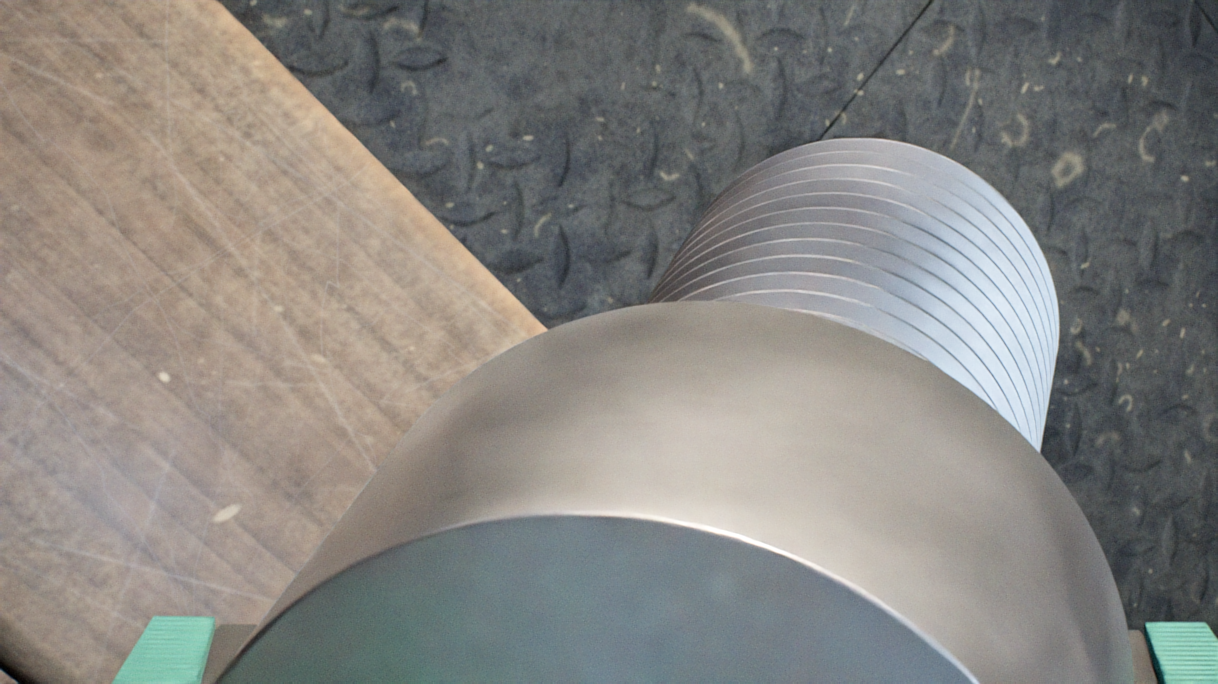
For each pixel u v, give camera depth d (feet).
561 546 0.264
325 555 0.284
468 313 0.847
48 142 0.768
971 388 0.379
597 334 0.317
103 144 0.776
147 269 0.790
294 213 0.810
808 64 4.402
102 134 0.776
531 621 0.268
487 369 0.325
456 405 0.316
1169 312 4.895
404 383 0.839
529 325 0.861
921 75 4.521
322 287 0.819
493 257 4.167
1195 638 0.366
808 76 4.406
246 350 0.810
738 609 0.263
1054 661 0.282
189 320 0.799
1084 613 0.302
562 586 0.266
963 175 0.453
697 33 4.284
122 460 0.796
